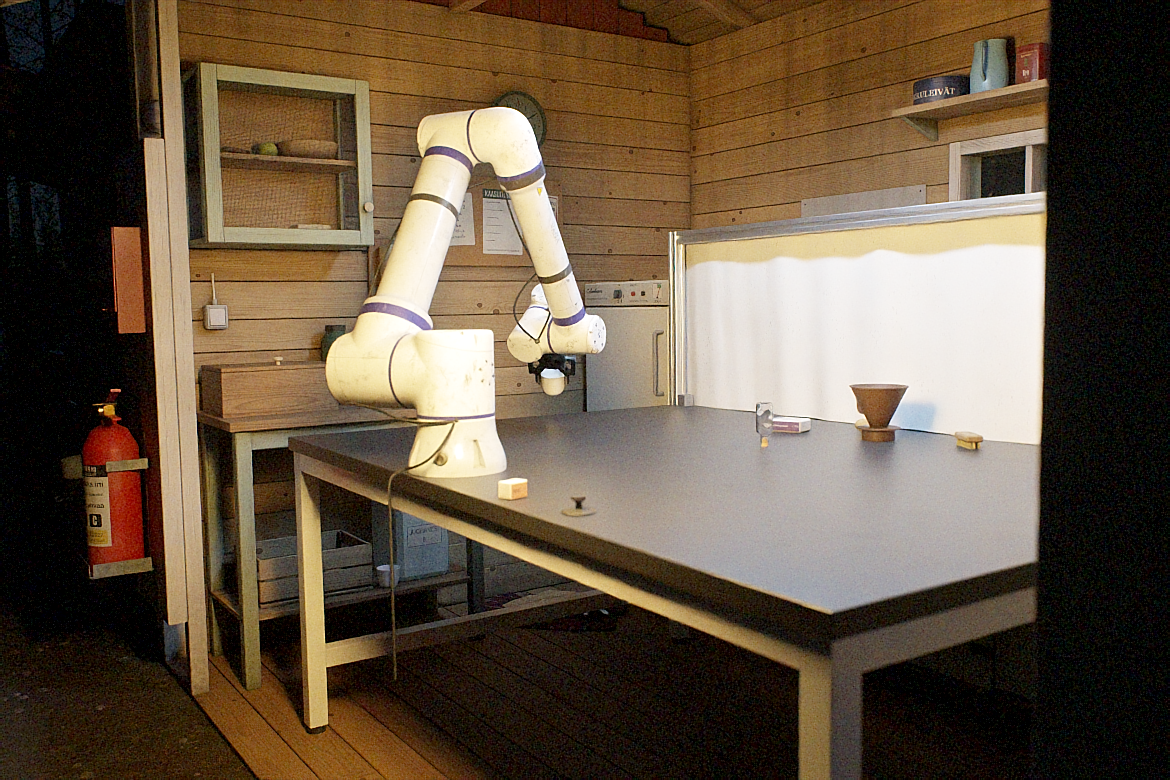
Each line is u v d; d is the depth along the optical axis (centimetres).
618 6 439.8
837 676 113.4
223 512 338.1
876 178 357.4
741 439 250.3
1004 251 238.0
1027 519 155.5
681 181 436.6
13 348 854.4
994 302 240.4
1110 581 79.5
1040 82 283.8
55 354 658.5
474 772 248.7
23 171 711.8
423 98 368.6
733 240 315.2
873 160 358.0
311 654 270.2
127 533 302.8
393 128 362.9
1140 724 78.2
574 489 186.4
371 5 355.7
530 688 302.6
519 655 331.1
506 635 351.4
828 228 275.5
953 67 329.3
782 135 393.2
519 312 396.2
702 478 195.9
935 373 257.4
